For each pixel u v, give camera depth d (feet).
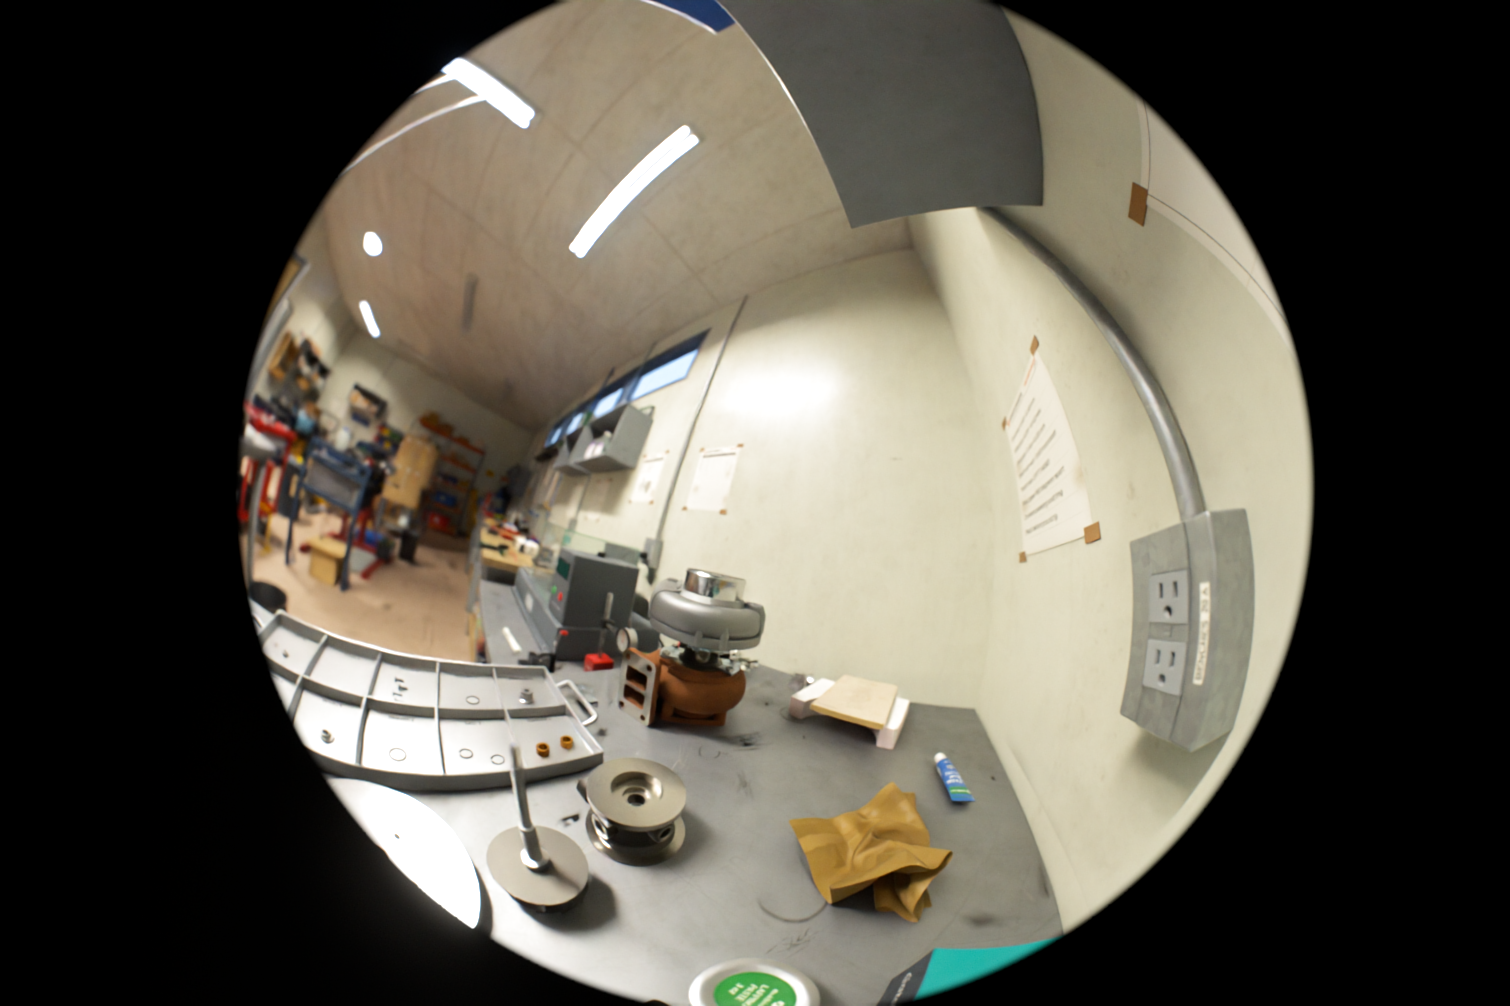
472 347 6.616
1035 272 0.583
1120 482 0.386
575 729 0.627
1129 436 0.336
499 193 1.752
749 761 0.768
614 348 7.383
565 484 6.659
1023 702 0.688
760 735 0.987
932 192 0.485
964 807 0.394
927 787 0.560
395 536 4.630
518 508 9.901
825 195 2.884
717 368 4.471
